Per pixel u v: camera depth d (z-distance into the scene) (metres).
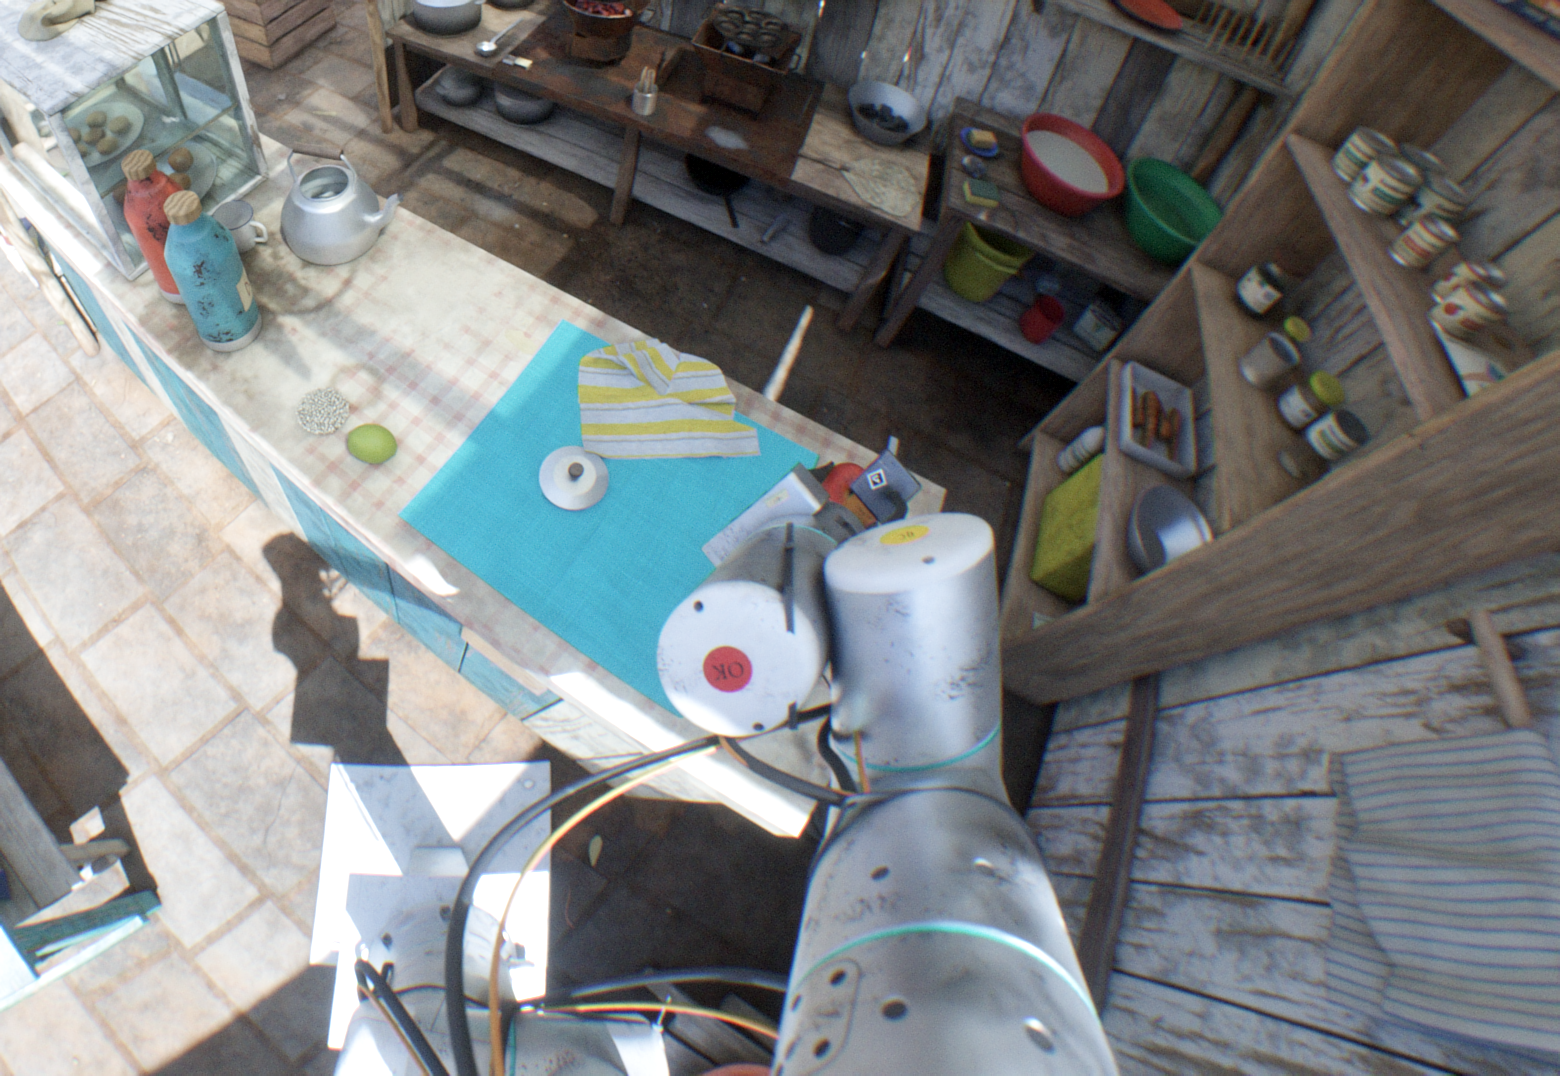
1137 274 0.776
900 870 0.085
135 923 0.754
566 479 0.789
